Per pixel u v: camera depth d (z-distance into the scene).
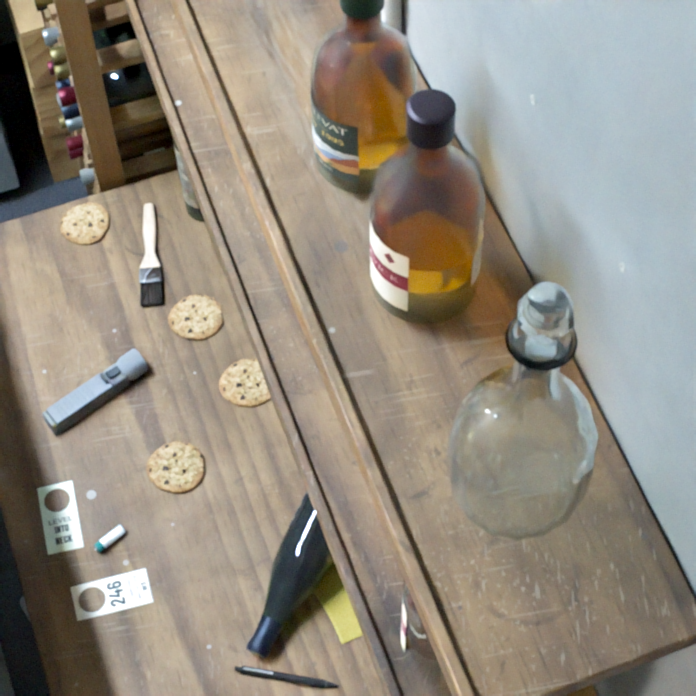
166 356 2.088
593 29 0.915
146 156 2.340
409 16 1.329
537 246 1.171
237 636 1.841
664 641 1.014
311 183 1.260
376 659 1.395
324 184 1.259
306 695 1.794
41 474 1.979
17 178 3.372
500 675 1.003
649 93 0.862
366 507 1.502
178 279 2.166
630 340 1.026
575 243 1.079
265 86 1.328
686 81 0.806
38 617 1.857
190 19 1.365
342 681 1.805
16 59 3.641
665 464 1.029
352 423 1.109
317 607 1.863
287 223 1.235
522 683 0.999
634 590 1.038
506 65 1.106
